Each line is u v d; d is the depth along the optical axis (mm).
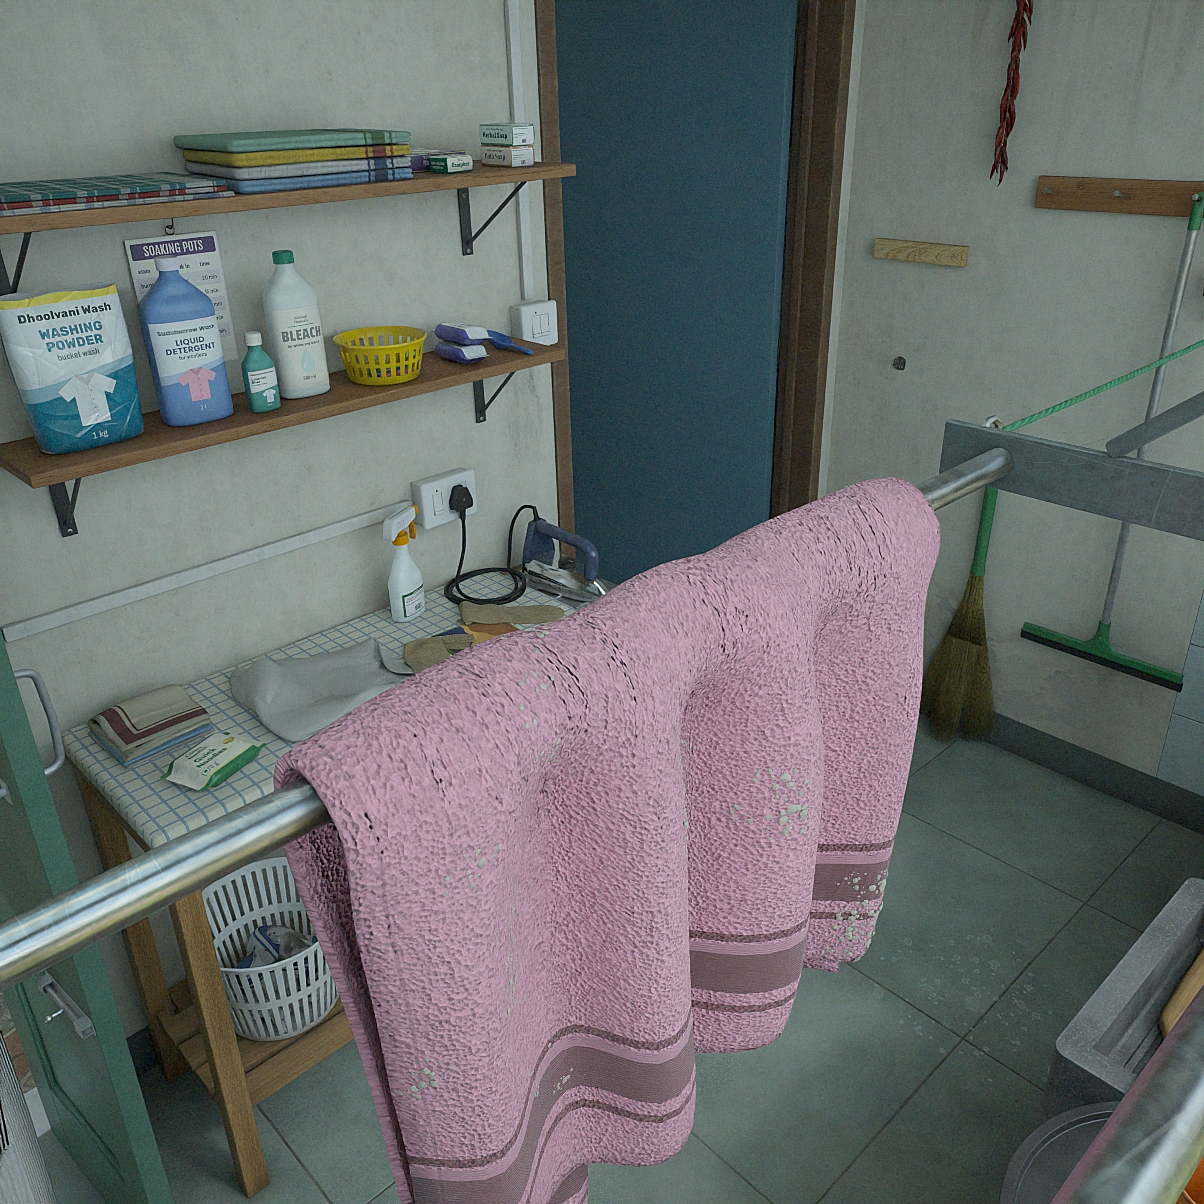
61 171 1576
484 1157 384
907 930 2477
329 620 2145
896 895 2580
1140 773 2827
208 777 1647
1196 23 2212
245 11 1684
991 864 2673
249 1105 1862
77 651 1811
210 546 1917
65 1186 1969
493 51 2007
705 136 3002
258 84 1730
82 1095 1792
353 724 324
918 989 2321
